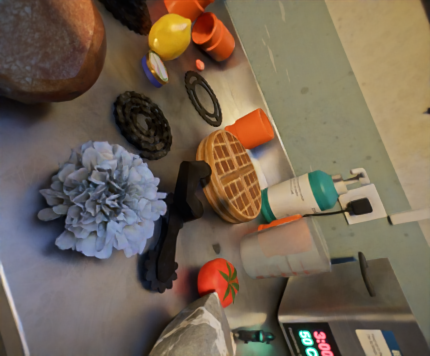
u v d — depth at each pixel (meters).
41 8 0.167
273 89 0.626
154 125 0.320
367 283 0.364
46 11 0.168
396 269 0.555
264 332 0.362
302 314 0.391
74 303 0.179
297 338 0.395
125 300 0.212
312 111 0.589
